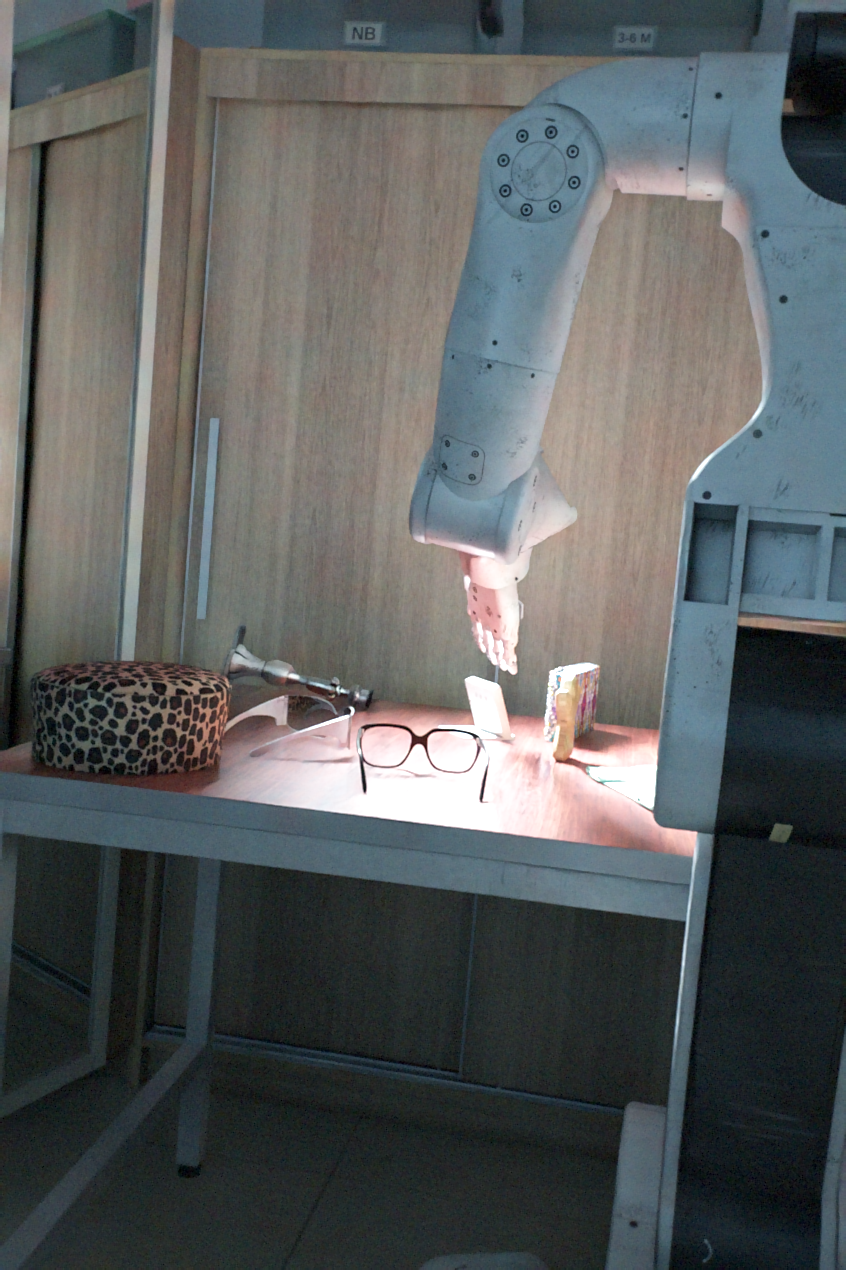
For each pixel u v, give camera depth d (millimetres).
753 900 903
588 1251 1848
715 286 1964
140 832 1180
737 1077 941
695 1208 957
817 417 867
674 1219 957
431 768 1383
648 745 1677
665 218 1970
